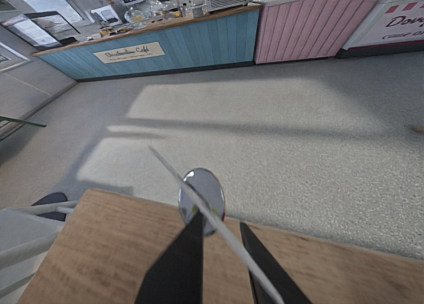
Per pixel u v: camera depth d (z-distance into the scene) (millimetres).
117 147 983
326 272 138
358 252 144
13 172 1002
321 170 616
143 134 1032
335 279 134
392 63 1077
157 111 1224
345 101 885
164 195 669
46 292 168
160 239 184
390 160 592
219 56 1465
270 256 62
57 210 586
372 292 125
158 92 1493
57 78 2051
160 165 801
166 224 195
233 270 151
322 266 142
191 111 1126
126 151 936
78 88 2121
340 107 857
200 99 1231
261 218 533
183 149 854
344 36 1073
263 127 859
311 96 980
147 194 689
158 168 788
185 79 1604
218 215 146
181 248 60
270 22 1051
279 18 1018
